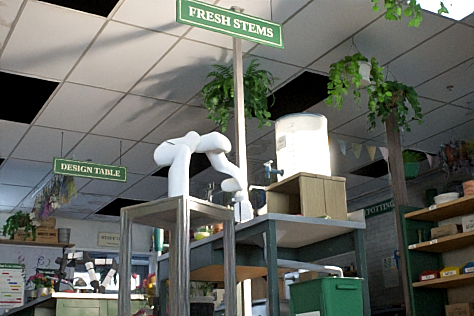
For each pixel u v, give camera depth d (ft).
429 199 29.346
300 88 20.173
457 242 17.901
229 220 9.669
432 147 26.216
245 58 18.166
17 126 22.554
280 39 14.325
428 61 18.717
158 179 29.329
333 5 15.643
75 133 23.391
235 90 14.972
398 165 19.833
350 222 10.253
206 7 13.505
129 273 9.184
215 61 18.284
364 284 10.073
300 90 20.319
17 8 15.320
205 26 13.344
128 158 26.315
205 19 13.398
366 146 24.132
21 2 15.080
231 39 17.094
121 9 15.509
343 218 10.656
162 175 28.649
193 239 31.770
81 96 20.292
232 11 13.841
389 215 32.659
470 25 16.766
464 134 24.838
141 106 21.209
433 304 18.786
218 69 17.645
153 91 20.105
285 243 11.389
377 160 27.511
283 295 24.451
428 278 18.070
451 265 19.069
